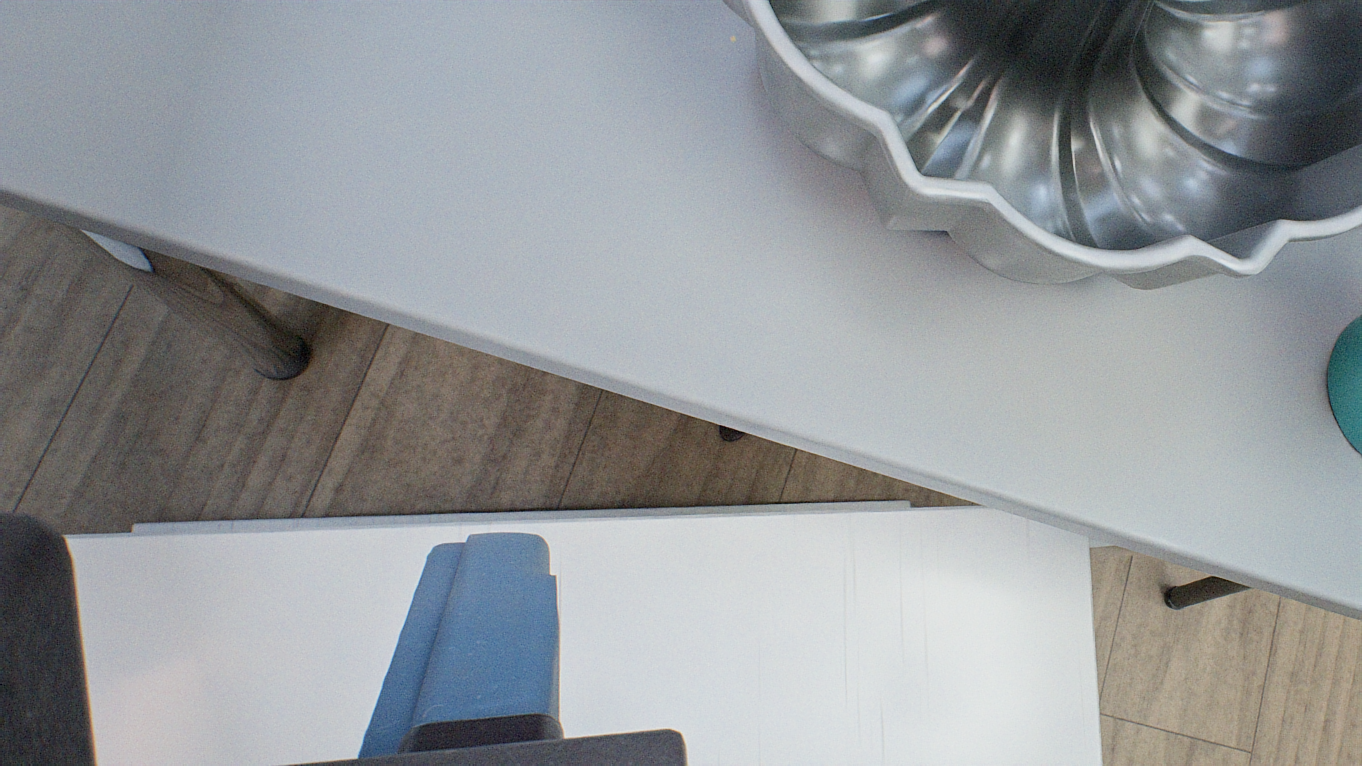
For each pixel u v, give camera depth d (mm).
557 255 364
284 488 951
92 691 404
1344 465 455
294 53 348
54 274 923
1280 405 450
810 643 495
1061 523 419
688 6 396
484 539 124
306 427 965
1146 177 442
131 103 330
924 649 512
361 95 353
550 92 373
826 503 1096
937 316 406
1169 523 423
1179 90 451
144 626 413
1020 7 388
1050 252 318
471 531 457
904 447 392
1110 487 417
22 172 318
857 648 502
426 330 359
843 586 505
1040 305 421
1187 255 333
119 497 909
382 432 984
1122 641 1190
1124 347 430
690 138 387
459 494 996
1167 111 453
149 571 417
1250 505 436
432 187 355
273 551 432
